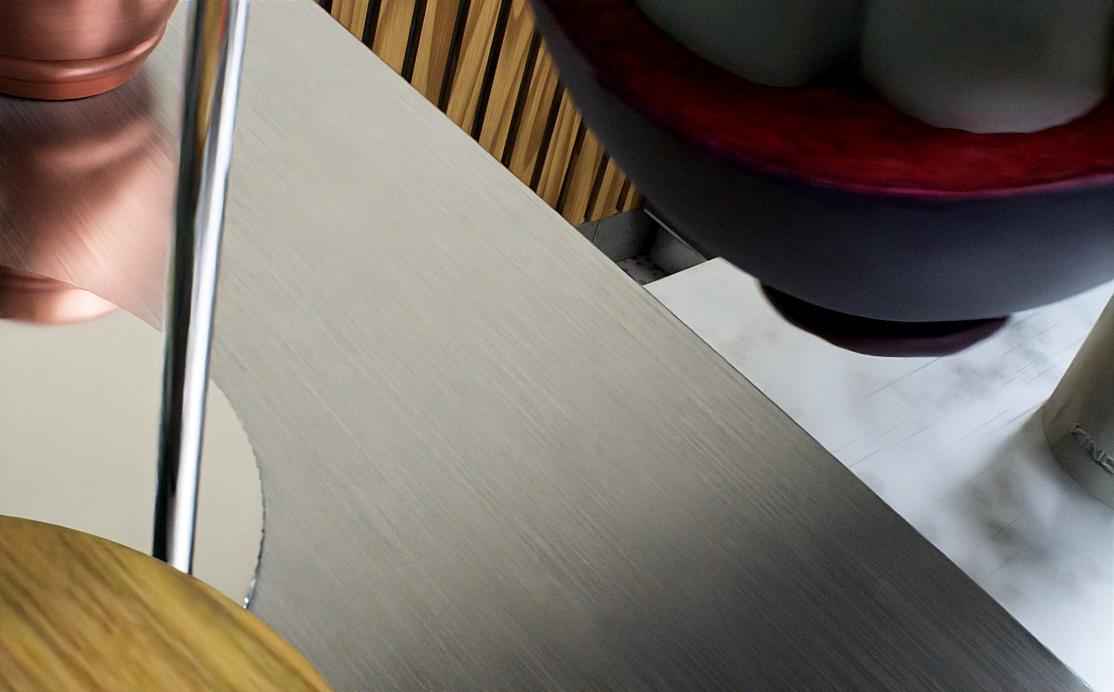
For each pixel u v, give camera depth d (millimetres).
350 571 296
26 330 324
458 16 1481
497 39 1542
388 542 305
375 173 419
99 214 373
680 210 88
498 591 302
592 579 311
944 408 584
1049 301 86
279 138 422
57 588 158
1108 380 544
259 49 463
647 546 323
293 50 467
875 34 78
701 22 82
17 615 153
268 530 300
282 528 301
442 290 381
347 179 413
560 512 325
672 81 83
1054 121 76
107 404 312
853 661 308
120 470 297
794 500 347
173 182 191
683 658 298
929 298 83
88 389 314
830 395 572
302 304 363
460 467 329
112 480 294
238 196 394
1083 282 83
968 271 79
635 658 295
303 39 475
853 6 80
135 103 420
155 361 326
